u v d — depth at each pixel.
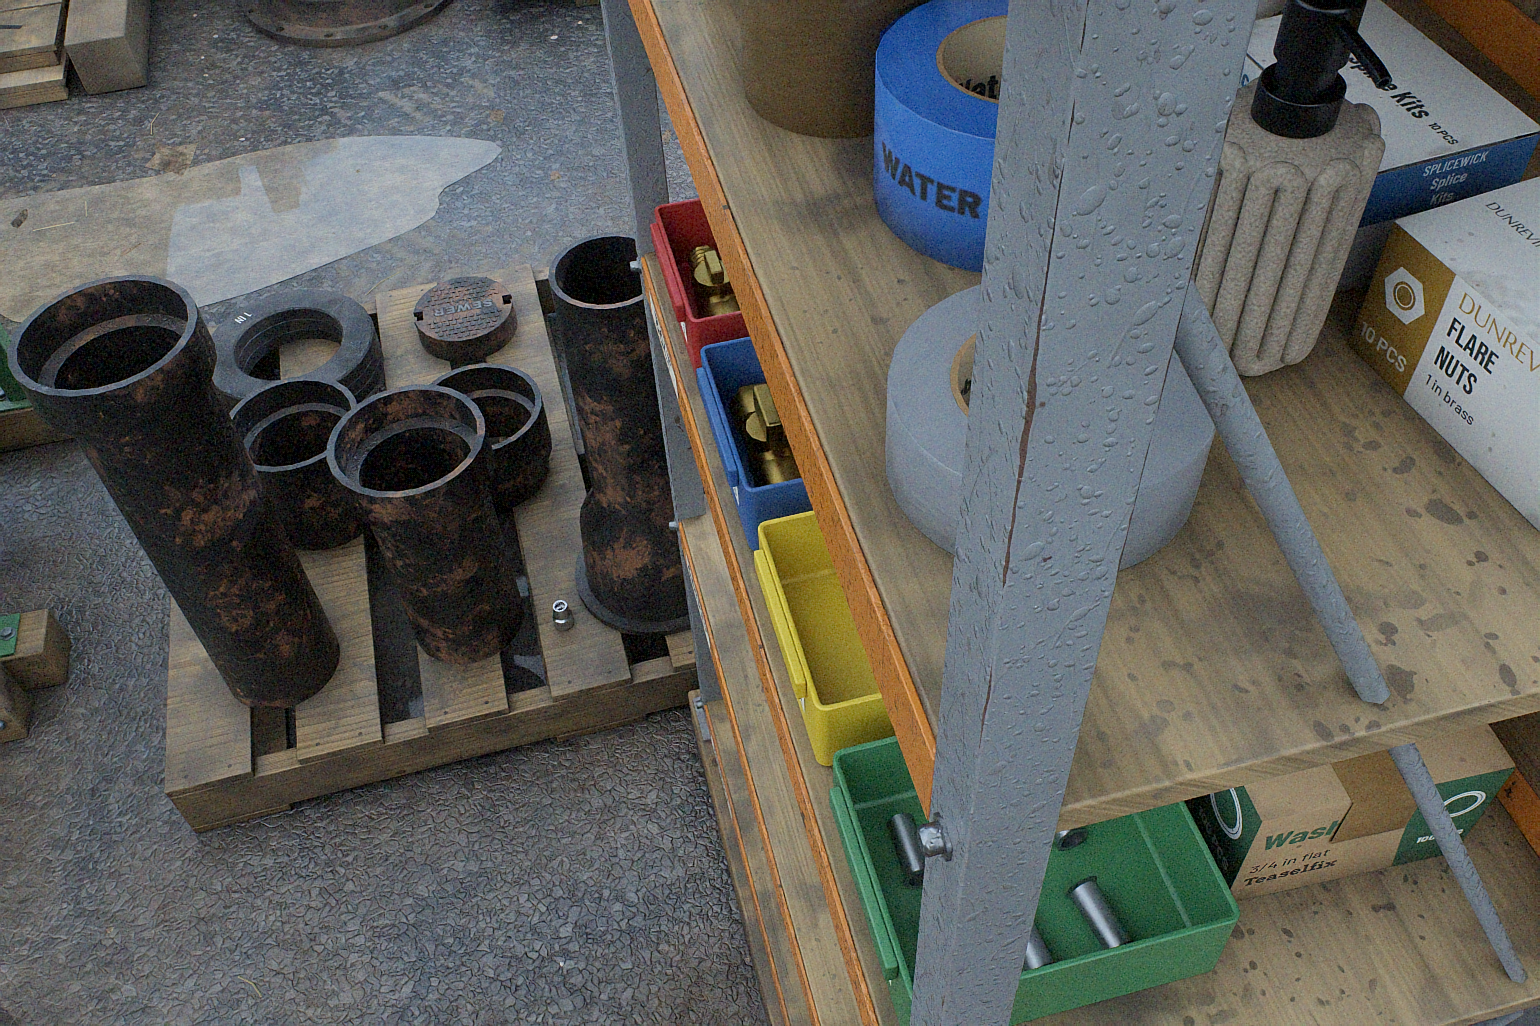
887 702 0.556
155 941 1.899
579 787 2.030
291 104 3.294
